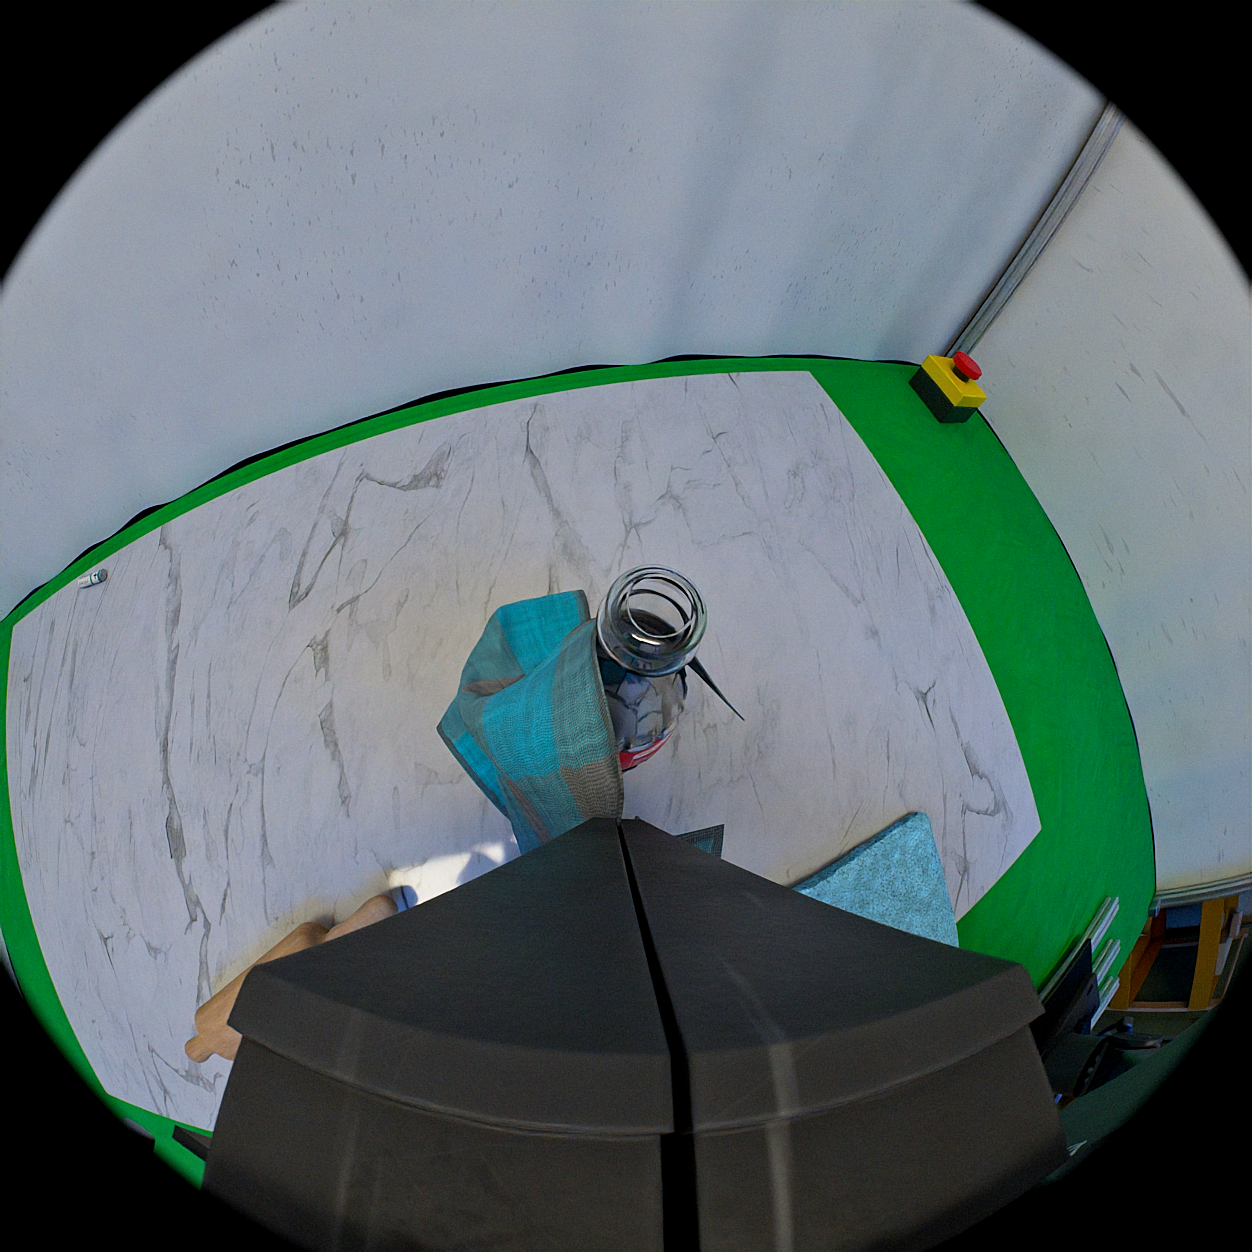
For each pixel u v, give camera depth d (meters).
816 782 0.272
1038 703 0.330
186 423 0.228
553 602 0.276
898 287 0.363
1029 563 0.398
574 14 0.087
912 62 0.104
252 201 0.124
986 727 0.307
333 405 0.300
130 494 0.239
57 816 0.146
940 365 0.422
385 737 0.244
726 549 0.324
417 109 0.126
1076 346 0.311
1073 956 0.225
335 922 0.196
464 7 0.066
